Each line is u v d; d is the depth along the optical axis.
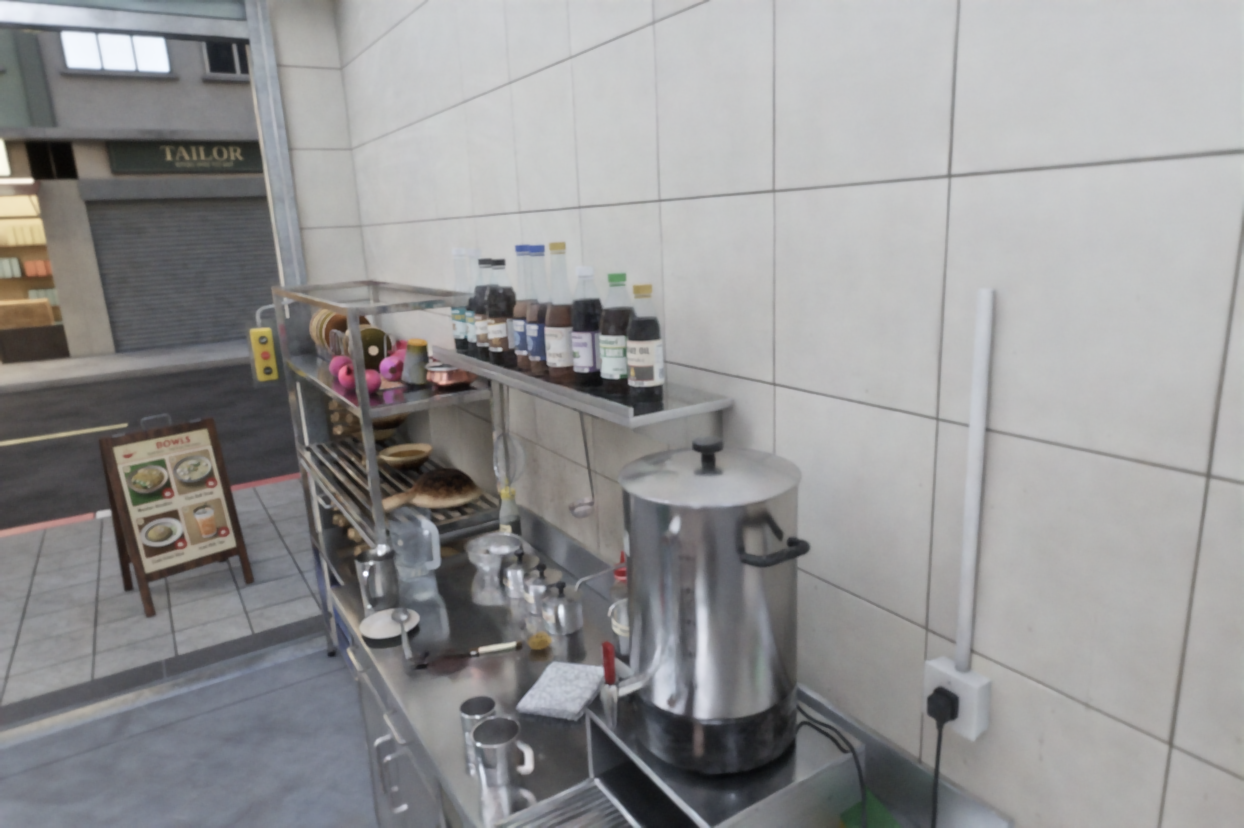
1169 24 0.727
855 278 1.088
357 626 1.795
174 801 2.501
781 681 1.066
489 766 1.246
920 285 1.001
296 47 2.993
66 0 2.571
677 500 0.980
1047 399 0.885
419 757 1.579
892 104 0.991
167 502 3.833
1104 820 0.912
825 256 1.128
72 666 3.340
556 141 1.735
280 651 3.371
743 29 1.191
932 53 0.933
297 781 2.564
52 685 3.203
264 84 2.895
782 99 1.148
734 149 1.252
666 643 1.040
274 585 4.024
